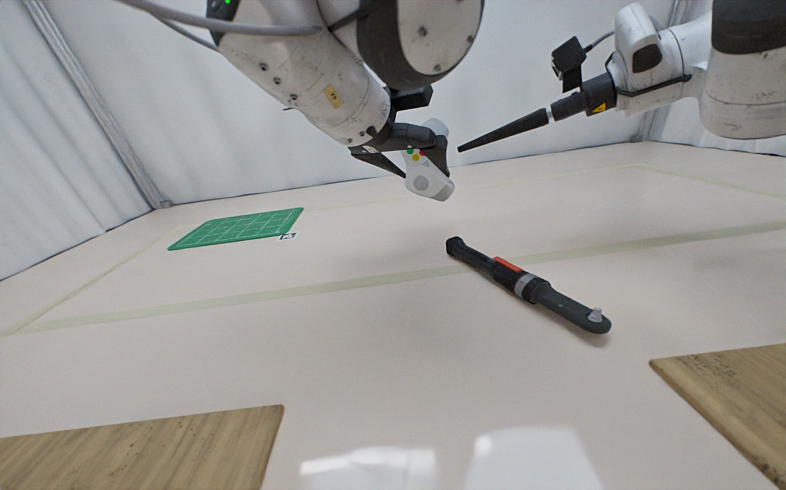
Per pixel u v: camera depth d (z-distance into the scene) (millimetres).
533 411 243
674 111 987
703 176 682
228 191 1148
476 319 351
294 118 1021
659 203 580
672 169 756
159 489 219
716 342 280
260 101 993
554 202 657
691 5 888
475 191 807
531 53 959
